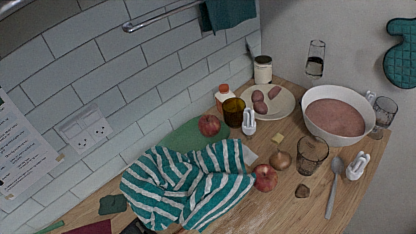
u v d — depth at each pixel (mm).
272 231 444
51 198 528
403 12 335
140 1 447
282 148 604
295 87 788
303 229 427
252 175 494
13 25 296
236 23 593
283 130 651
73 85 443
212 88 761
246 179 469
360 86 571
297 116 680
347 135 503
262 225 460
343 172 498
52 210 546
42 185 492
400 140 523
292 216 457
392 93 483
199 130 678
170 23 529
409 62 365
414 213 556
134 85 554
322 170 521
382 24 404
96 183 619
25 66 350
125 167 666
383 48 440
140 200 497
